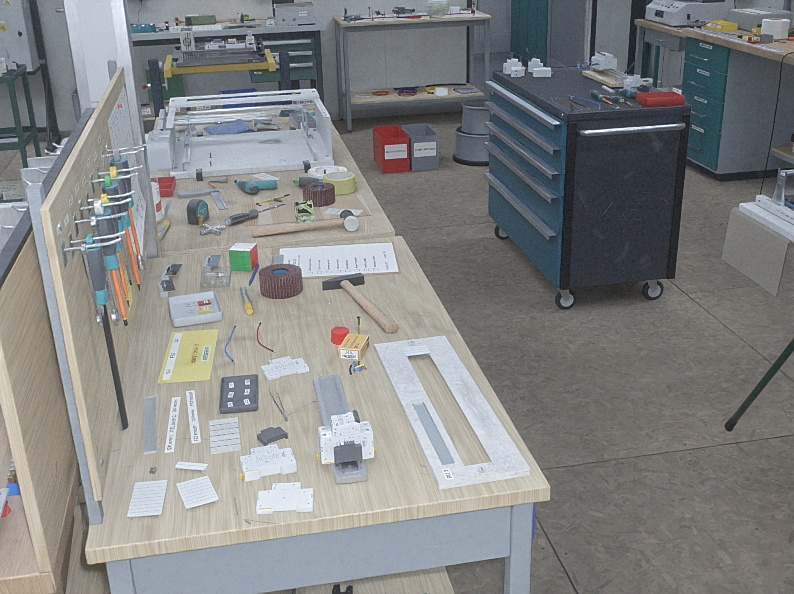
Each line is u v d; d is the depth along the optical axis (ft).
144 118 23.387
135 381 5.847
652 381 11.561
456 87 25.639
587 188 12.768
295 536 4.605
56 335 4.083
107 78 7.297
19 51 22.543
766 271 8.863
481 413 5.284
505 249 16.040
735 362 11.960
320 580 4.739
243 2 24.314
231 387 5.710
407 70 25.814
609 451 10.138
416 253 15.984
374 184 19.943
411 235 16.847
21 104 24.252
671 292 14.113
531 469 4.824
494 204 16.017
